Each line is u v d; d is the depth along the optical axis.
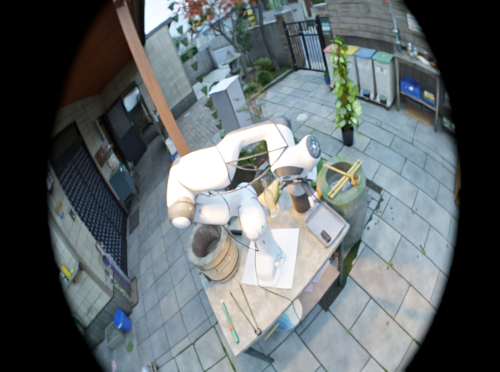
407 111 2.190
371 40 2.511
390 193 1.657
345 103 2.066
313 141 0.613
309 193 0.751
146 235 2.972
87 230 1.839
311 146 0.604
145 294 2.155
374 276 1.295
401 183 1.641
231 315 0.945
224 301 1.014
